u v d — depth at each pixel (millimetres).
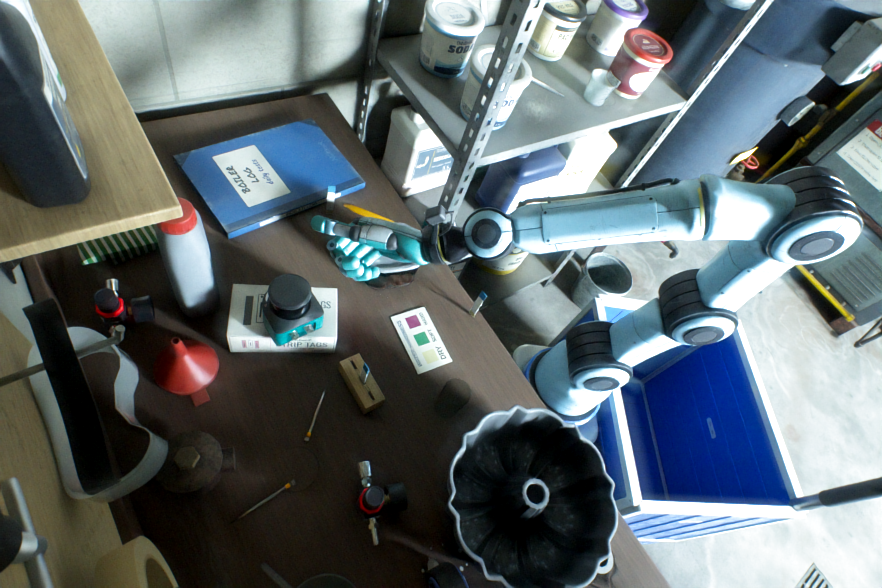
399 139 1363
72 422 349
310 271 923
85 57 649
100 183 561
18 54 408
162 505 674
